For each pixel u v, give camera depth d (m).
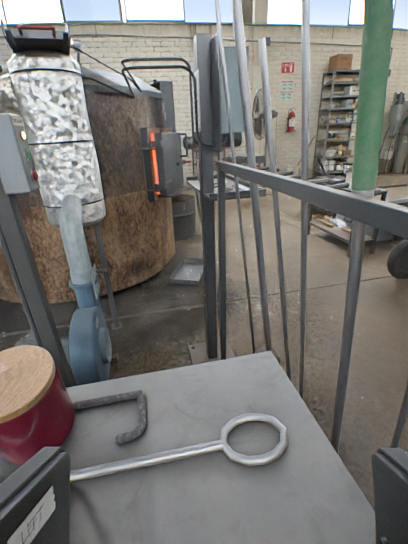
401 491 0.064
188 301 2.131
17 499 0.060
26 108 1.254
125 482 0.356
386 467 0.070
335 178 3.101
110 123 1.706
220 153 6.569
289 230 3.517
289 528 0.305
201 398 0.466
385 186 5.628
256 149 6.639
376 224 0.349
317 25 5.793
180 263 2.681
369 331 1.708
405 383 1.348
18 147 0.620
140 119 1.861
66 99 1.266
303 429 0.408
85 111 1.381
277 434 0.403
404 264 2.188
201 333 1.779
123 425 0.428
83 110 1.360
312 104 6.515
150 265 2.251
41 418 0.351
